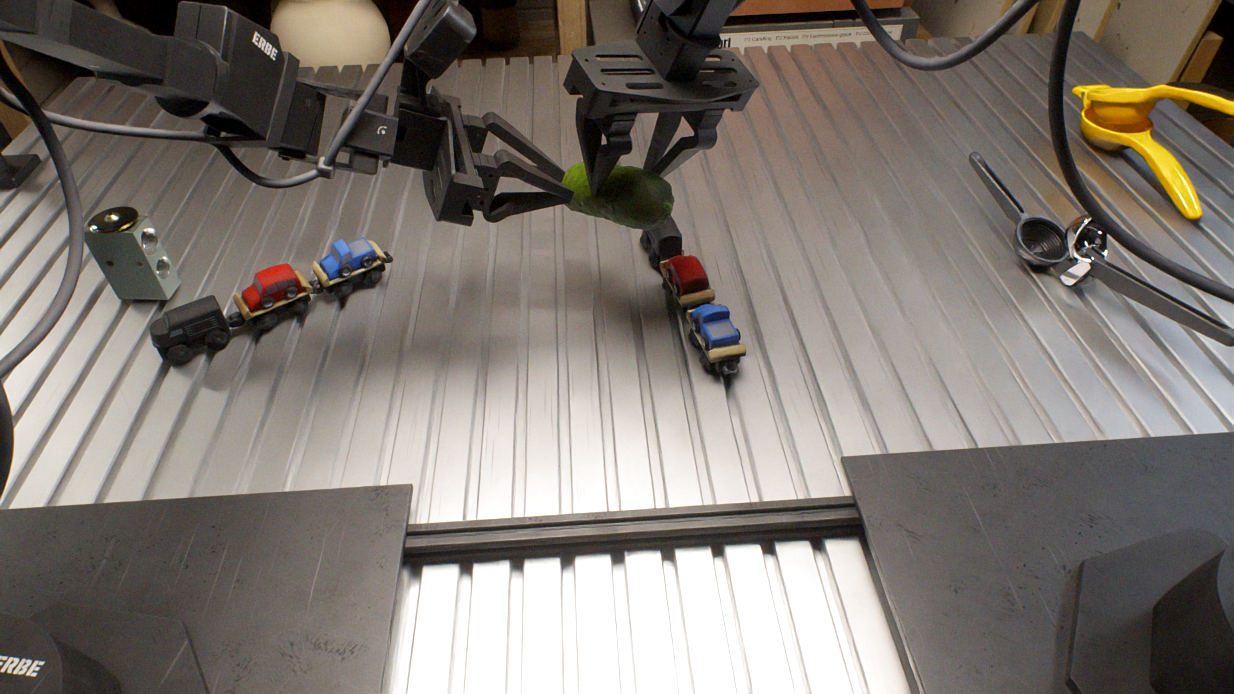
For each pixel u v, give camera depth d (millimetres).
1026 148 939
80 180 925
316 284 739
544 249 805
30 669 381
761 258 786
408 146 574
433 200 577
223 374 680
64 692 376
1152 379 655
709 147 605
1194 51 1556
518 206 606
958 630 470
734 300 739
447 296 754
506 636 501
